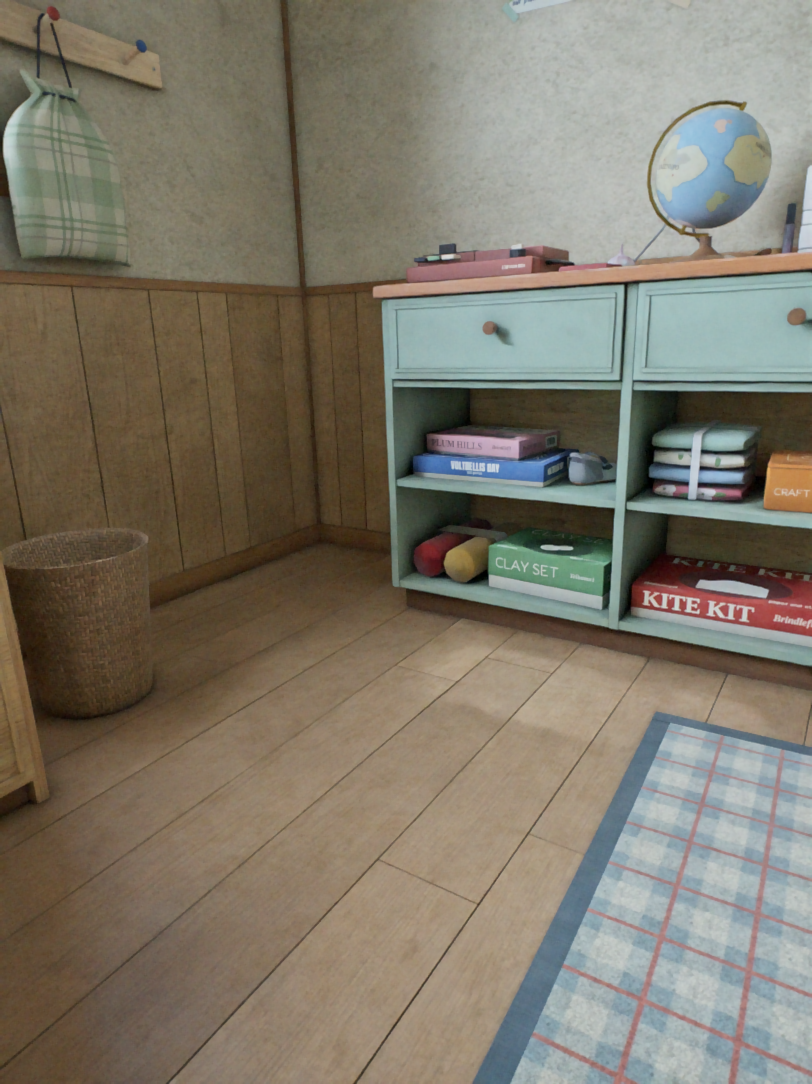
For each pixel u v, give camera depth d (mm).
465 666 1509
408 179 1950
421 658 1553
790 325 1195
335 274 2159
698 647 1460
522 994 753
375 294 1605
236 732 1283
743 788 1075
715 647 1412
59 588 1244
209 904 893
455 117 1836
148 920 872
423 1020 733
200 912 881
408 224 1985
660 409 1576
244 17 1914
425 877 926
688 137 1308
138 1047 715
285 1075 684
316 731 1278
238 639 1682
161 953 824
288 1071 687
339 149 2043
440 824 1025
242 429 2095
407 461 1768
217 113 1880
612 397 1782
